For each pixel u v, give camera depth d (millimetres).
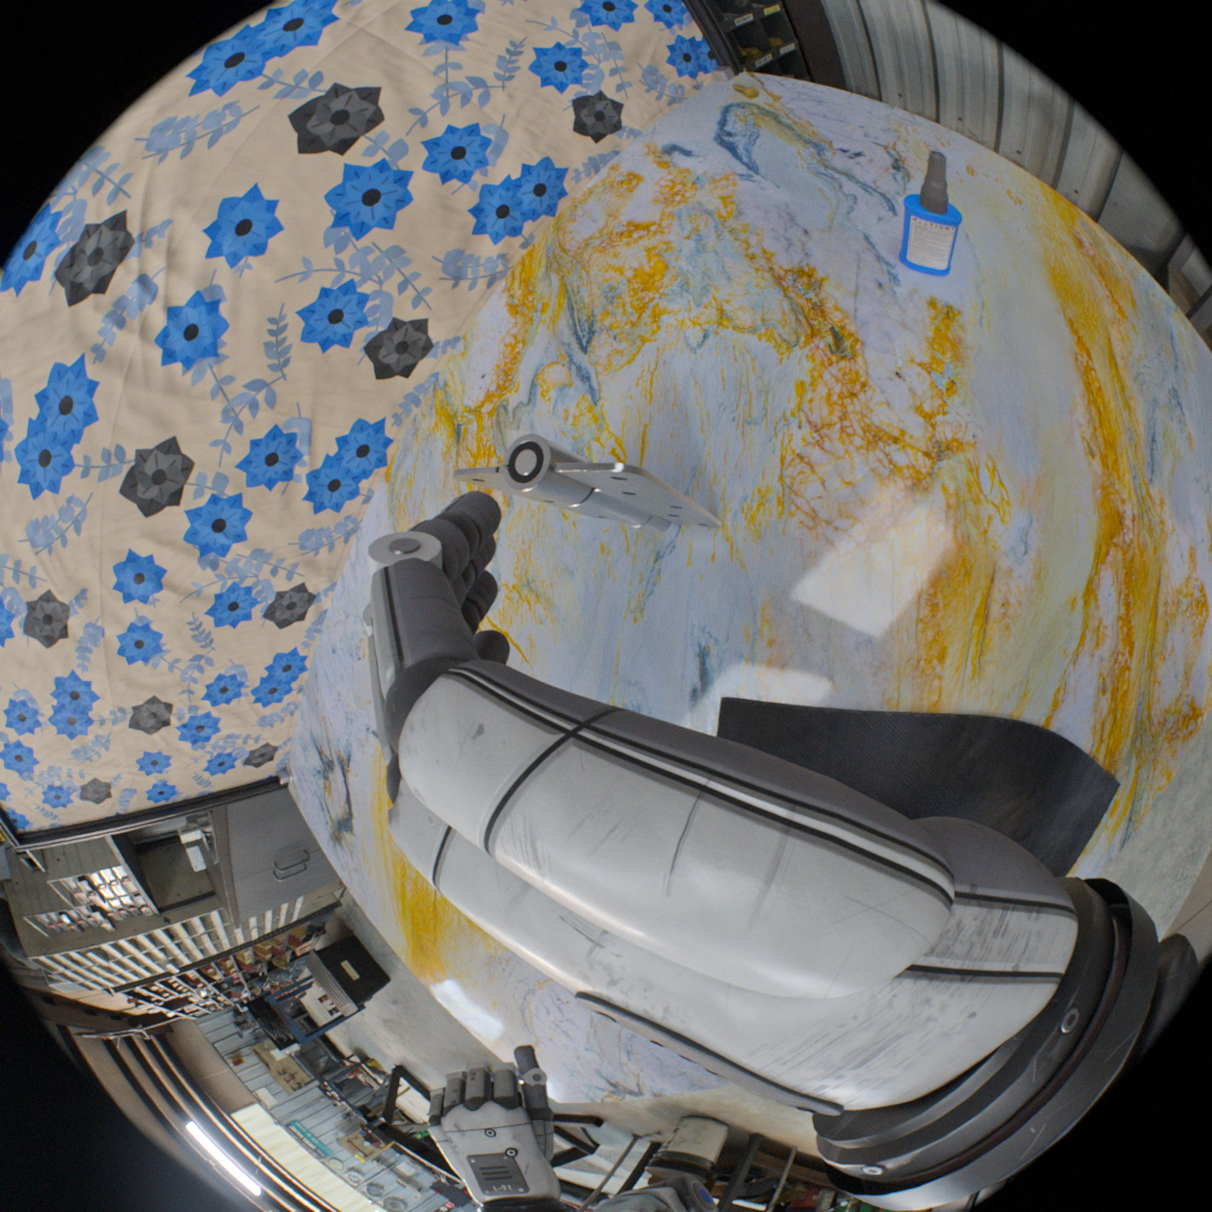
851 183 186
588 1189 1520
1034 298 138
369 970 1947
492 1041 420
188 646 325
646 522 249
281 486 324
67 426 107
